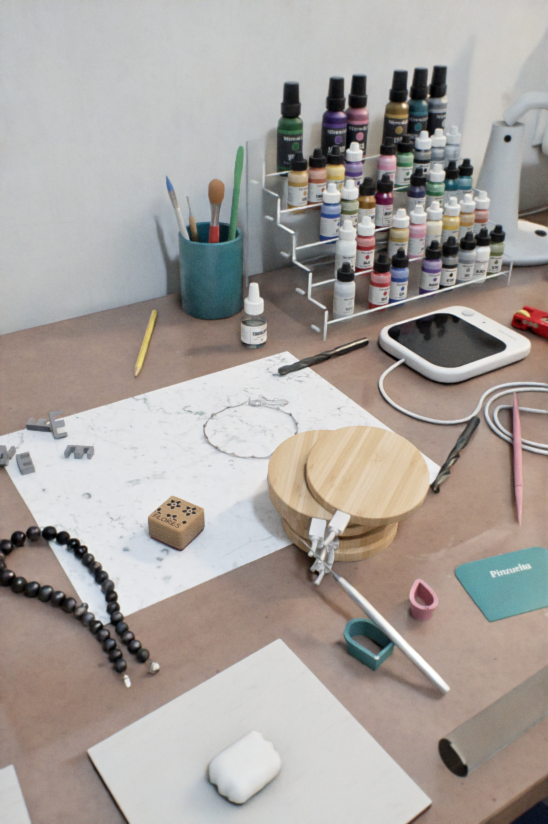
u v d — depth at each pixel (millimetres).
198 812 457
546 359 928
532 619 592
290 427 798
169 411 819
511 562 641
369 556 643
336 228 990
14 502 695
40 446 764
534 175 1365
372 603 603
